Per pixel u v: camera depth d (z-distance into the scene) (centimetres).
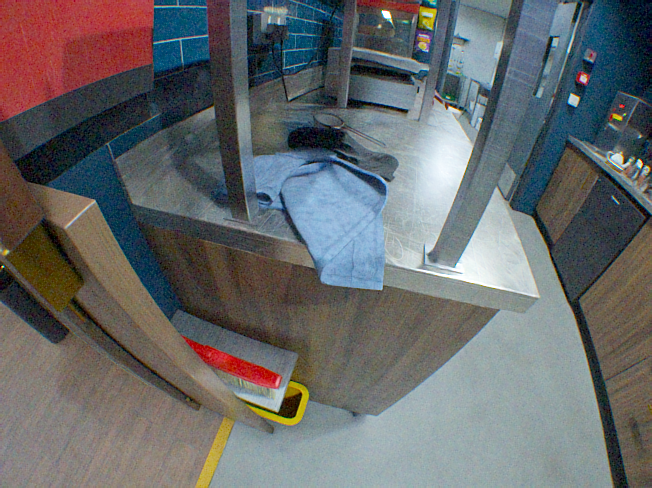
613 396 71.5
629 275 83.4
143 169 35.4
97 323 35.1
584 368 98.8
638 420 52.2
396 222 34.8
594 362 98.9
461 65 454.3
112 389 83.3
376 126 64.0
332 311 39.0
